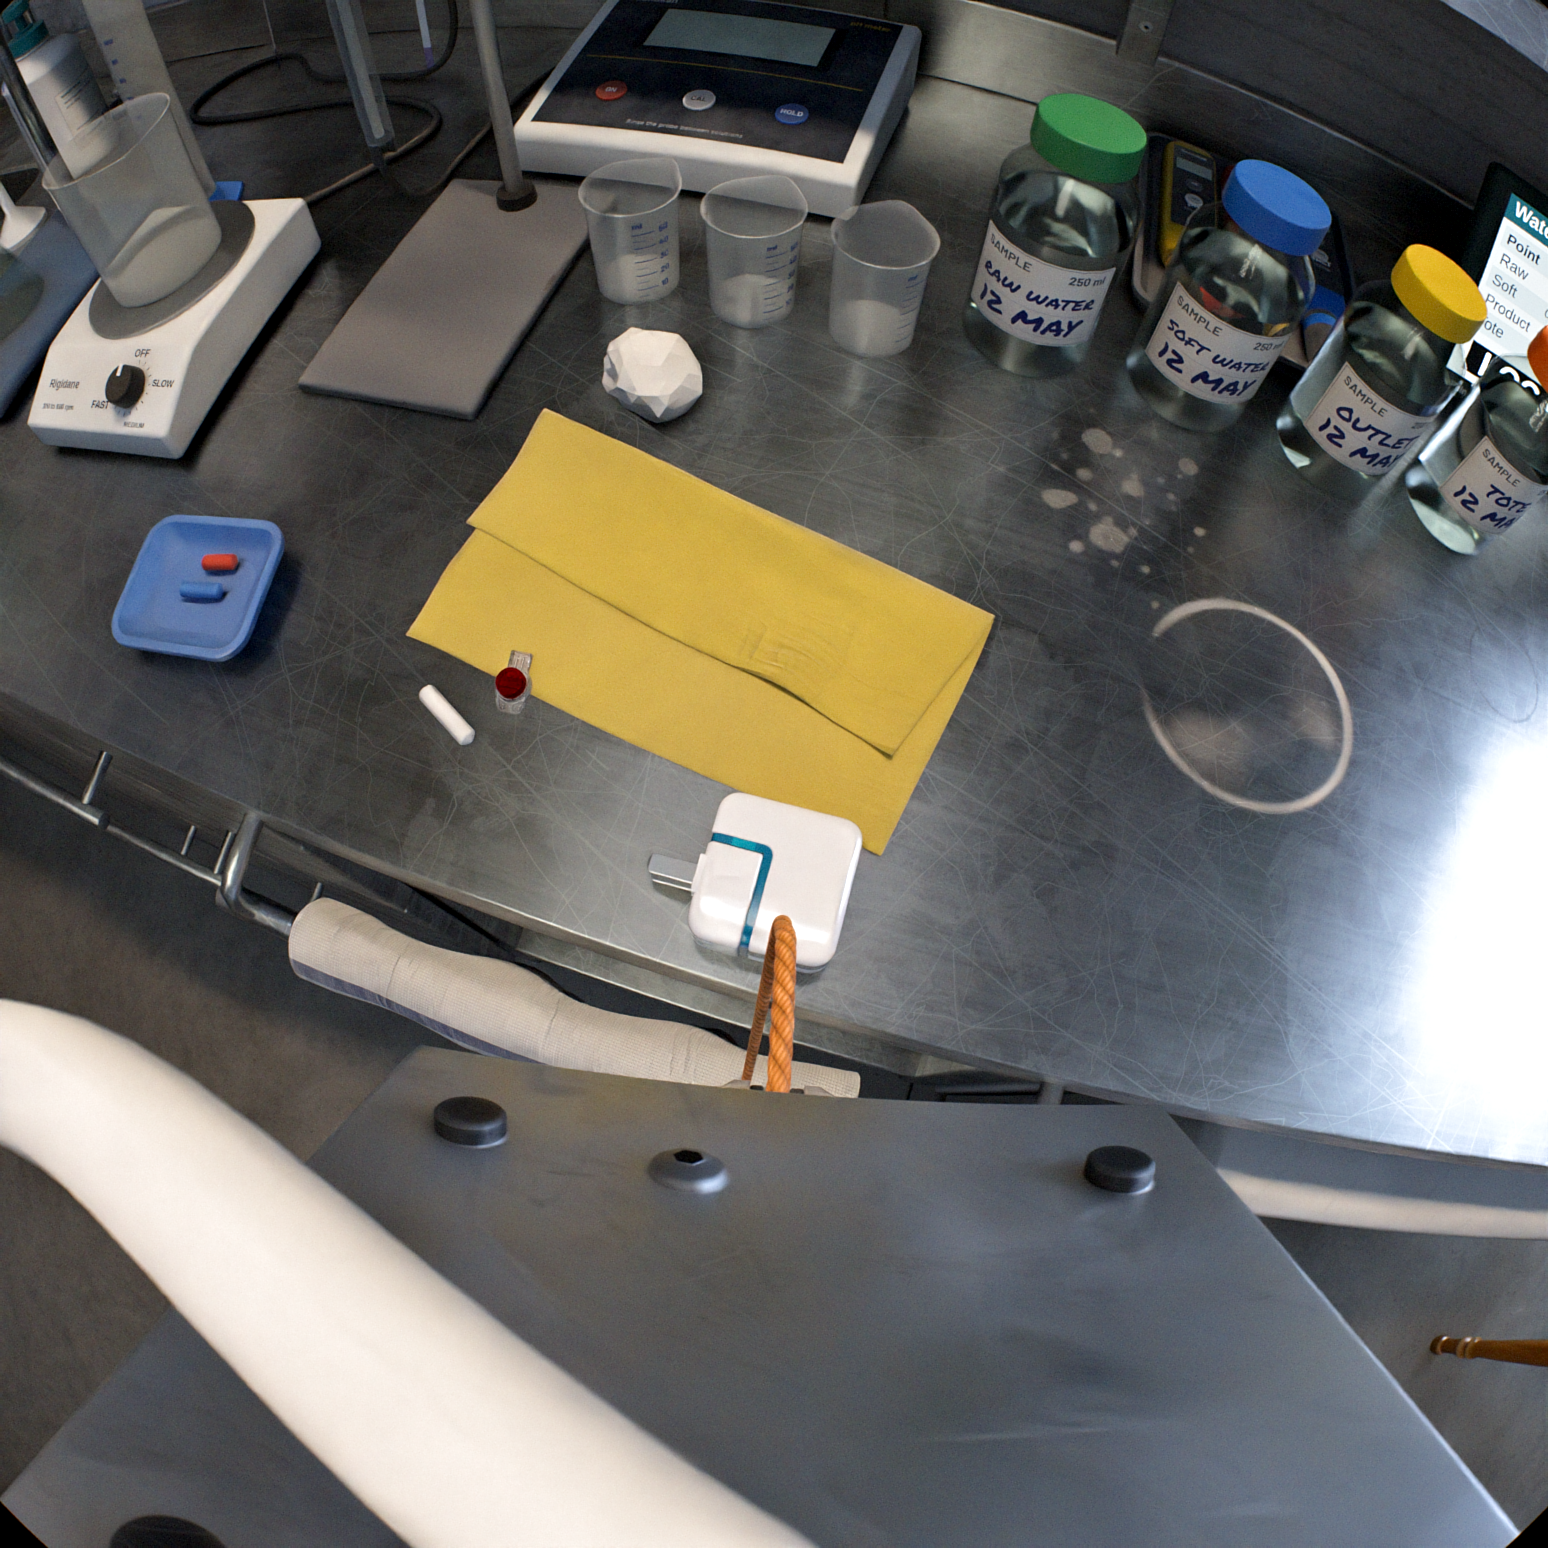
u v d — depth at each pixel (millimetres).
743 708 351
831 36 427
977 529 379
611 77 426
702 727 347
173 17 492
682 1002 1035
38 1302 962
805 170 413
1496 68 313
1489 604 384
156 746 339
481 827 334
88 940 1169
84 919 1179
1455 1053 312
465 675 352
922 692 353
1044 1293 56
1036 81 476
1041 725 353
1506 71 310
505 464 384
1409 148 408
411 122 476
